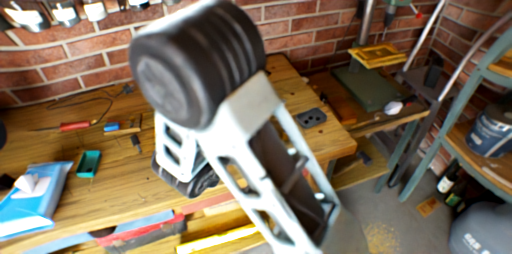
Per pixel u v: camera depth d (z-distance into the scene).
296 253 0.300
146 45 0.210
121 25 0.972
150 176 0.790
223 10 0.237
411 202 1.686
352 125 1.167
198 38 0.213
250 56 0.244
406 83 1.825
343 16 1.284
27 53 0.907
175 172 0.386
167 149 0.388
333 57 1.433
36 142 0.883
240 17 0.241
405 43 1.552
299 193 0.288
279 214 0.267
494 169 1.106
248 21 0.245
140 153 0.848
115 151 0.858
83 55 0.993
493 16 1.282
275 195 0.256
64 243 0.793
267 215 1.384
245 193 0.294
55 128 0.865
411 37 1.536
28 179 0.659
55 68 0.973
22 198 0.667
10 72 0.934
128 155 0.847
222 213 1.393
